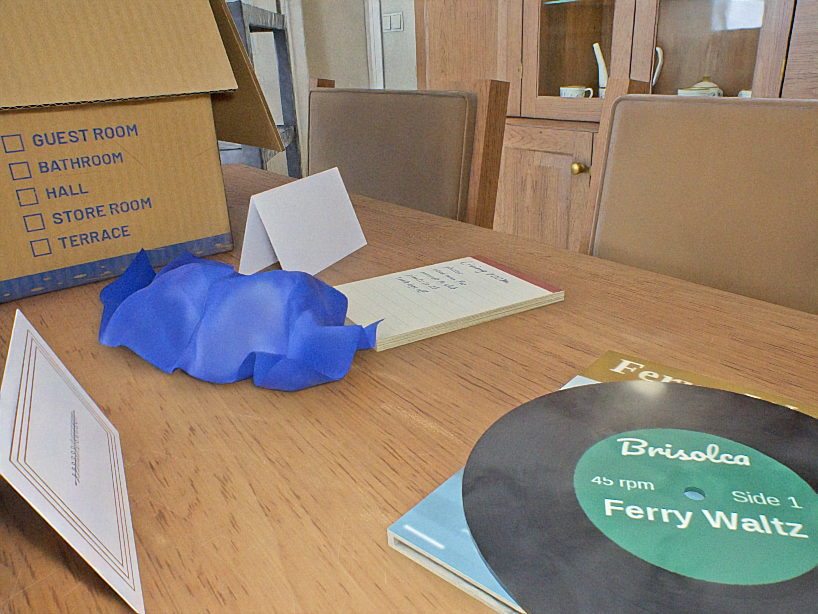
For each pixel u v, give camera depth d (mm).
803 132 473
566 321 417
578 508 234
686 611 190
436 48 2306
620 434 277
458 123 748
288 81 2379
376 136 870
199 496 266
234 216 736
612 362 344
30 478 187
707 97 536
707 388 310
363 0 4409
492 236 611
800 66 1387
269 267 551
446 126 762
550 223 1899
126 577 212
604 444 271
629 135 595
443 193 783
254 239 512
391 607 208
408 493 262
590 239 650
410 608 208
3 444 183
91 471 241
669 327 401
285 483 271
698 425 281
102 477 250
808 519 224
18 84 404
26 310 479
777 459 256
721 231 536
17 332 255
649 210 587
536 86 1987
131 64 446
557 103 1936
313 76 4341
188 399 342
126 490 269
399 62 3123
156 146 533
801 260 490
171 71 460
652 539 218
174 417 326
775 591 196
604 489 244
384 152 862
